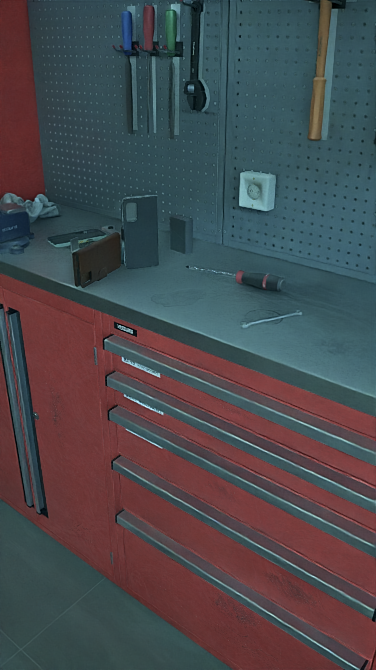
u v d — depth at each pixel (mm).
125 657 1557
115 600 1720
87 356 1401
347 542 1040
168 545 1430
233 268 1446
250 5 1309
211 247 1589
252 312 1215
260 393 1090
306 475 1047
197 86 1445
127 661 1546
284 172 1406
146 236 1415
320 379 987
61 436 1614
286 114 1349
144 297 1282
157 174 1662
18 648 1576
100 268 1363
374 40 1169
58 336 1450
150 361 1211
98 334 1342
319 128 1277
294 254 1469
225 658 1489
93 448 1530
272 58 1321
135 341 1271
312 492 1094
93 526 1681
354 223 1338
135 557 1592
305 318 1190
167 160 1621
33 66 1829
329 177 1337
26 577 1791
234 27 1353
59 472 1696
